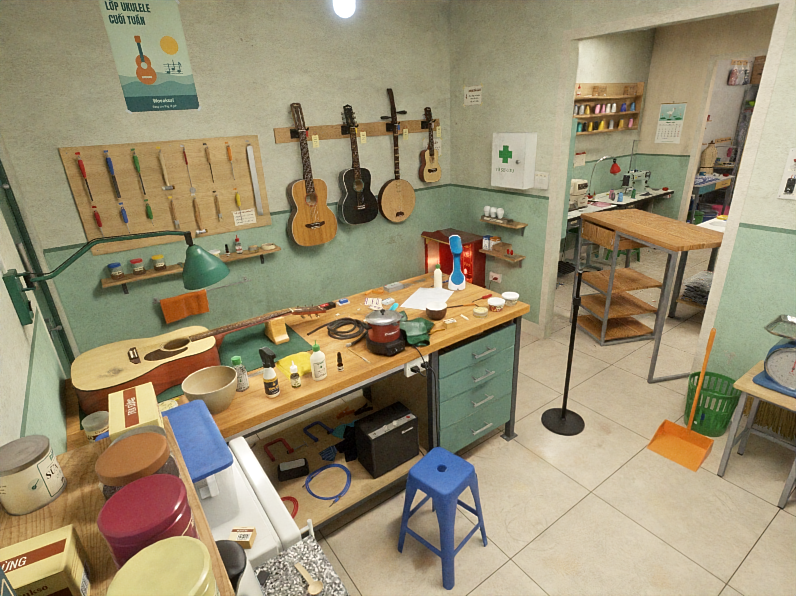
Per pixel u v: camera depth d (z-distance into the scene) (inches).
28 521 23.83
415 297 97.37
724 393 103.52
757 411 98.38
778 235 89.55
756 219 91.82
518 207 141.18
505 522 82.82
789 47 81.19
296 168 128.65
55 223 100.01
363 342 79.20
